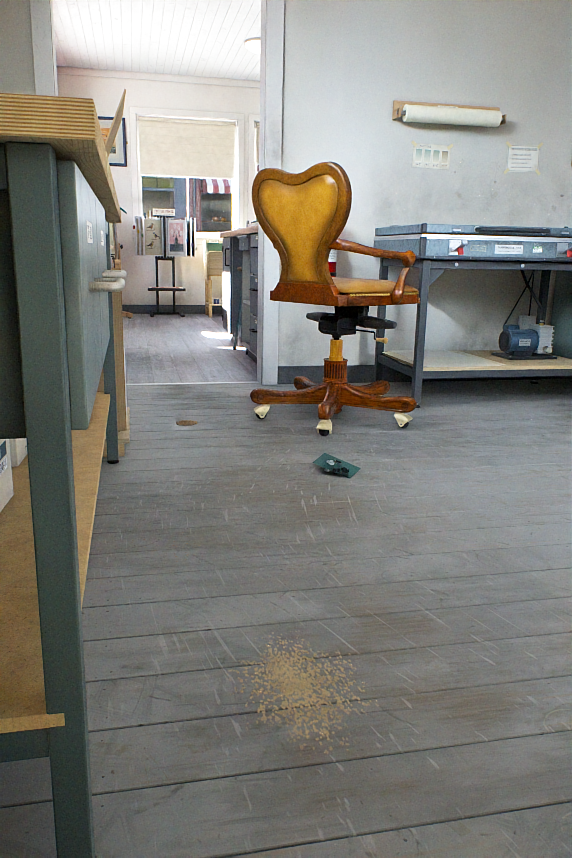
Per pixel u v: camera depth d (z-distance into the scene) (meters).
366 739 1.118
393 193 4.013
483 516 2.093
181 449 2.738
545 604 1.567
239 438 2.918
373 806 0.982
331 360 3.210
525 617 1.509
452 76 3.922
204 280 8.720
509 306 4.336
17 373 0.713
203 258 8.652
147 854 0.897
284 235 2.983
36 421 0.685
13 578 1.075
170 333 6.618
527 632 1.448
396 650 1.377
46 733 0.773
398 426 3.180
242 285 5.130
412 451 2.775
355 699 1.219
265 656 1.343
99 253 1.165
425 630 1.448
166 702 1.199
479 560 1.788
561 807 0.988
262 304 4.012
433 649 1.378
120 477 2.385
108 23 6.298
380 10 3.757
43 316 0.662
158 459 2.600
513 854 0.908
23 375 0.672
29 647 0.890
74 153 0.693
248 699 1.212
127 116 8.085
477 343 4.352
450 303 4.250
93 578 1.649
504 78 3.985
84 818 0.805
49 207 0.640
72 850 0.812
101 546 1.827
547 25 3.963
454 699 1.224
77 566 0.750
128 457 2.618
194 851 0.903
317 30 3.716
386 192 4.003
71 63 7.681
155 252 8.275
